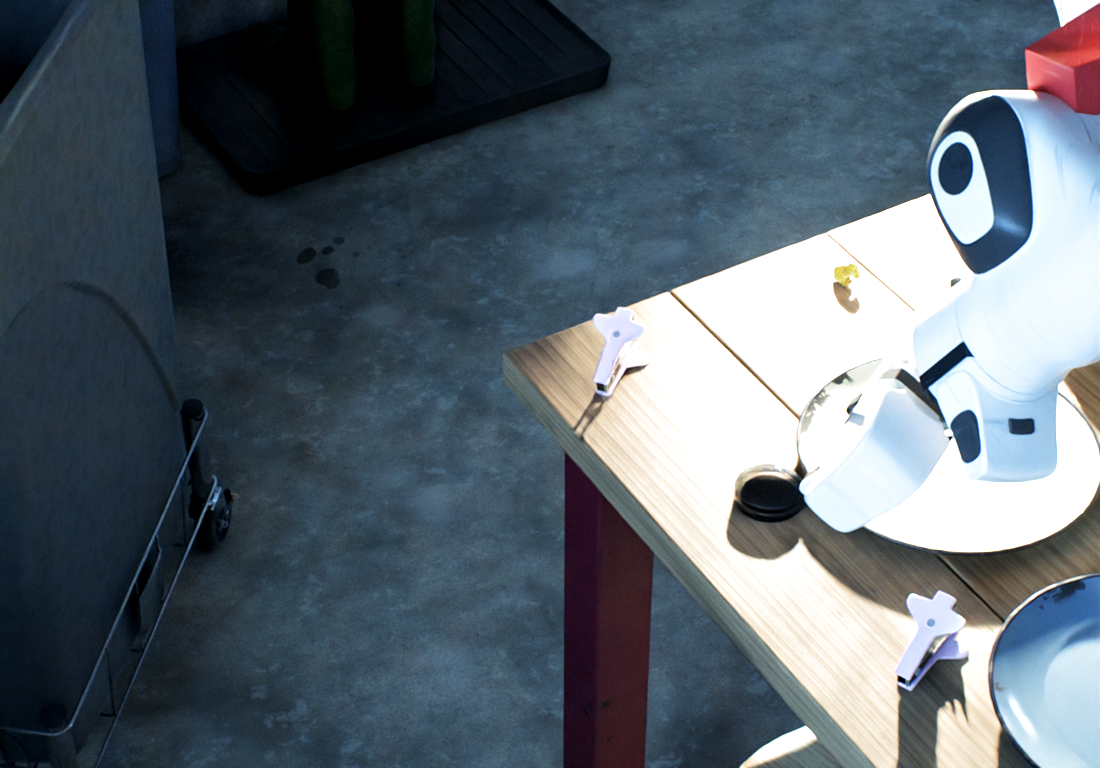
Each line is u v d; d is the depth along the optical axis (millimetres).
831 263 1813
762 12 3573
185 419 2482
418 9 3190
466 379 2874
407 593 2580
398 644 2518
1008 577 1538
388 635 2529
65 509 2089
